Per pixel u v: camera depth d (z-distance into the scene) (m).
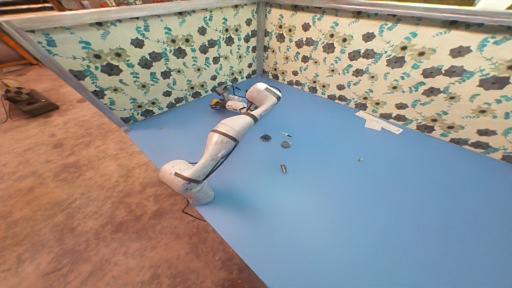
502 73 0.660
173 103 1.170
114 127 2.078
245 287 1.018
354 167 0.822
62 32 0.642
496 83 0.686
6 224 1.285
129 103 0.977
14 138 1.955
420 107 0.913
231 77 1.361
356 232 0.618
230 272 1.069
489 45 0.636
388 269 0.541
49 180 1.555
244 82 1.457
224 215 0.666
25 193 1.465
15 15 2.941
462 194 0.719
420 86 0.852
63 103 2.470
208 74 1.198
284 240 0.602
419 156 0.866
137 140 0.966
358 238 0.605
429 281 0.520
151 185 1.509
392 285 0.514
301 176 0.788
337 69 1.065
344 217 0.656
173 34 0.889
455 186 0.745
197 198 0.608
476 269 0.540
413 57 0.796
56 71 0.674
